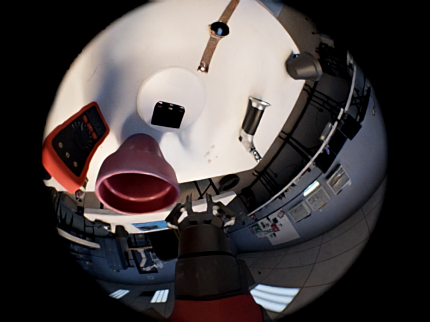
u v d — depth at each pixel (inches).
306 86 39.76
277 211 92.32
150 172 3.46
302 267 22.40
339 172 34.34
